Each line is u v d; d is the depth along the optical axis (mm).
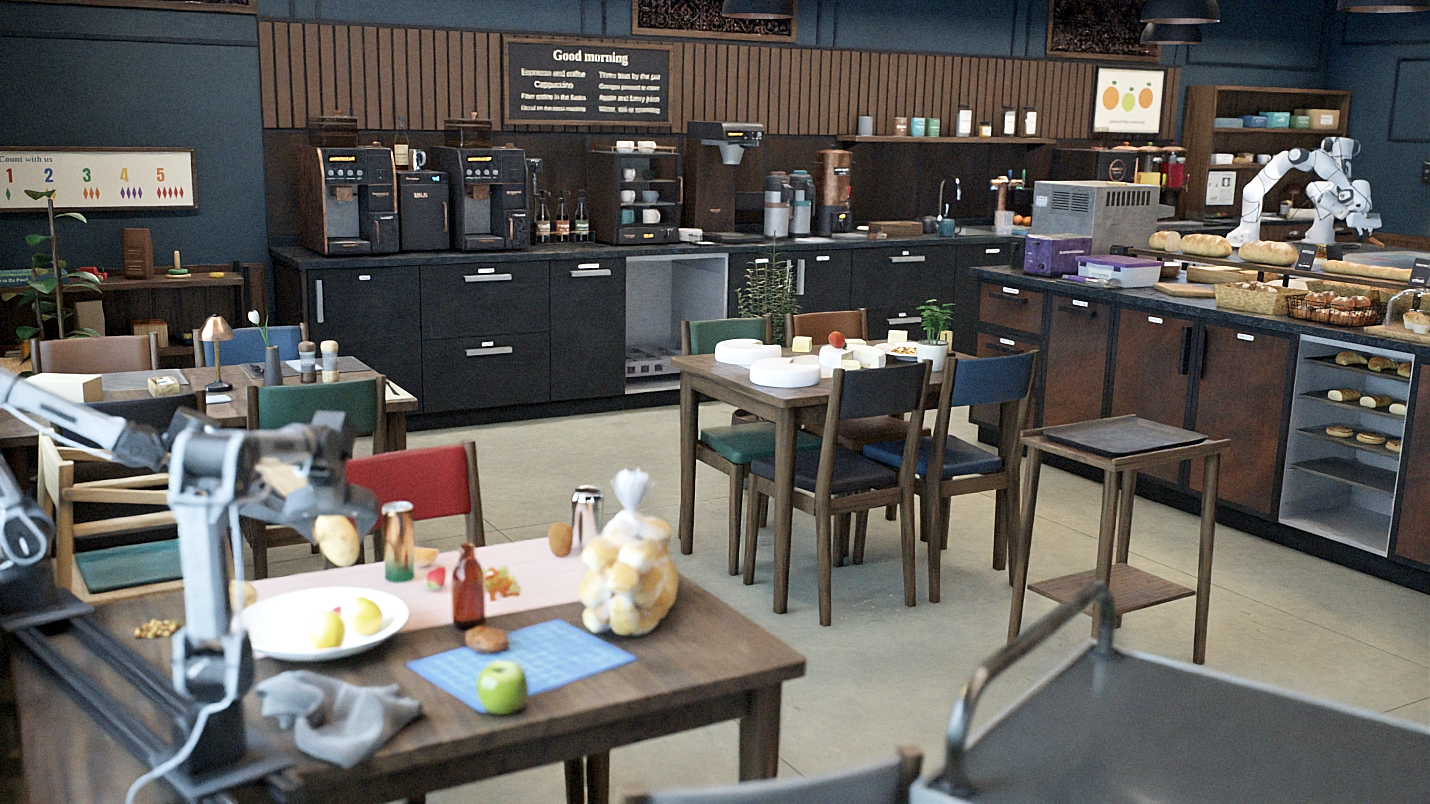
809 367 4351
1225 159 9814
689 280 7717
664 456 6306
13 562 2189
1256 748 1742
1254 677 3950
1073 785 1634
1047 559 4962
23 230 6160
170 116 6377
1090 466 6065
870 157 8475
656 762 3353
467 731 1898
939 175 8783
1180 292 5641
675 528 5228
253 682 1715
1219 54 9881
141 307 6479
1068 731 1778
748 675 2119
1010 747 1729
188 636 1681
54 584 2223
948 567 4850
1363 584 4771
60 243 6248
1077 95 9238
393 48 6830
